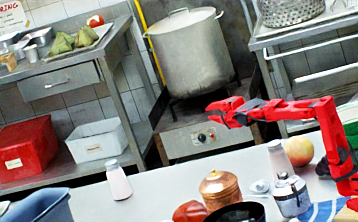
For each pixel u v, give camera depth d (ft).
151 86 16.799
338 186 6.721
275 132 16.431
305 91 15.614
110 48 14.945
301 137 7.780
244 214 6.964
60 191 7.858
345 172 6.640
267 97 16.313
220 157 8.631
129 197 8.438
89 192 8.885
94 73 14.842
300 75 16.384
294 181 6.948
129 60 16.863
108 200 8.535
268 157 8.250
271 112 6.765
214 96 15.437
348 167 6.676
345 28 15.924
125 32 16.450
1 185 16.294
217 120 7.195
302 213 6.960
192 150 15.161
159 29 15.008
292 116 6.649
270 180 7.767
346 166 6.654
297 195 6.819
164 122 15.545
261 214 6.835
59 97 17.386
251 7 16.075
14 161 16.096
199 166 8.592
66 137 17.666
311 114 6.572
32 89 15.144
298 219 6.907
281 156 7.511
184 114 15.596
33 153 15.994
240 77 16.375
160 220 7.737
